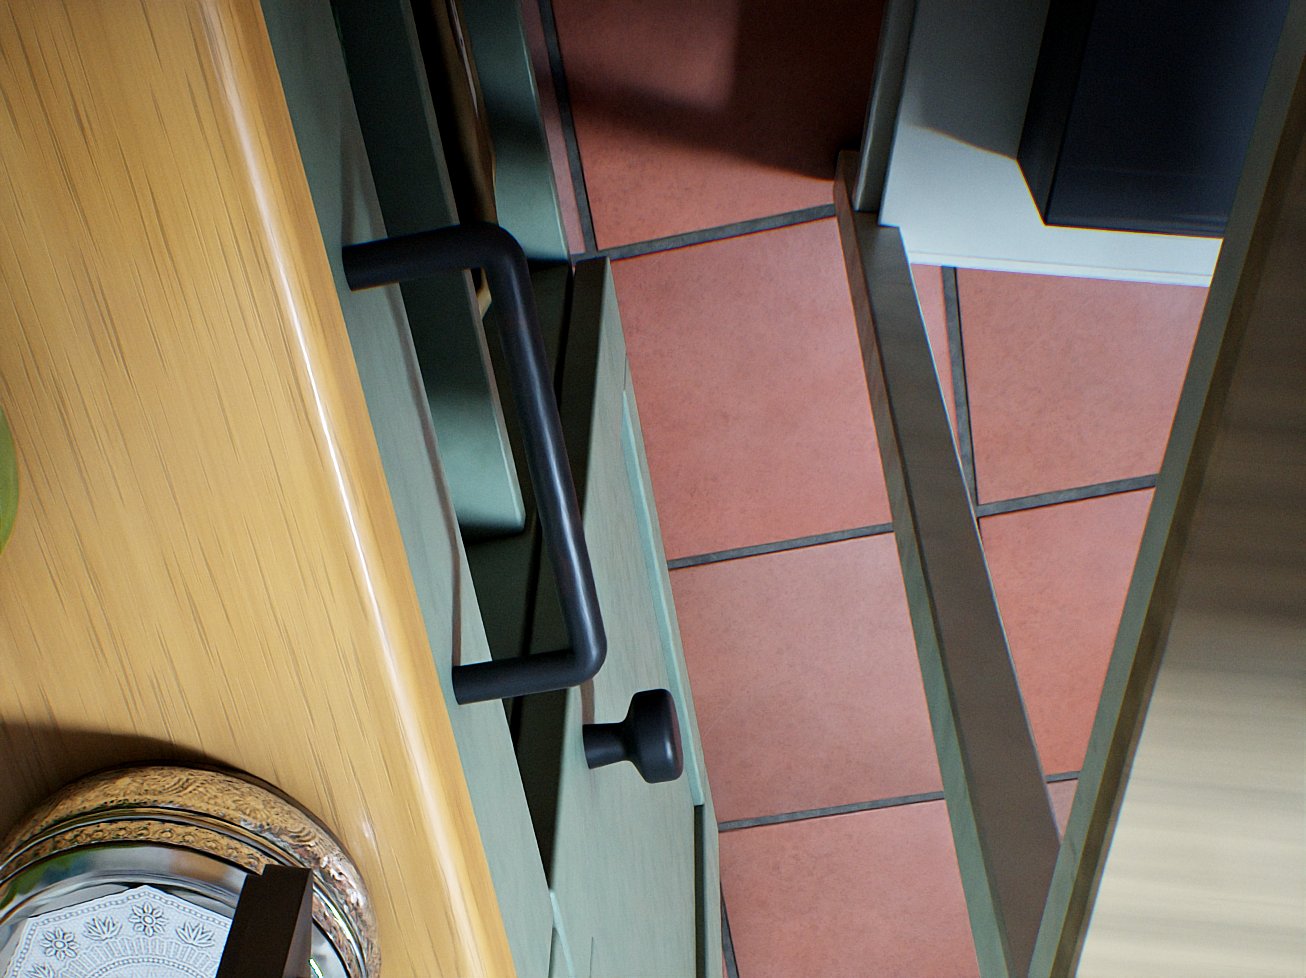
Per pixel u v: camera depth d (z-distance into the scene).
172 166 0.370
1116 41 0.955
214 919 0.412
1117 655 0.501
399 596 0.421
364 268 0.496
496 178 1.151
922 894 1.499
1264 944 0.504
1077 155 0.981
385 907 0.451
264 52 0.377
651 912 0.996
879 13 1.192
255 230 0.376
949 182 1.090
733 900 1.511
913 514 0.816
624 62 1.212
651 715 0.779
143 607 0.416
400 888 0.448
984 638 0.734
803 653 1.403
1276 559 0.452
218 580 0.412
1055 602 1.374
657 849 1.062
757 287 1.275
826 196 1.245
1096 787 0.508
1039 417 1.309
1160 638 0.464
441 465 0.584
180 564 0.411
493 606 0.842
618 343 1.166
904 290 1.024
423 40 1.107
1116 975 0.511
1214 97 0.966
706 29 1.201
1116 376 1.294
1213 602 0.458
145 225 0.376
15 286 0.383
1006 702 0.698
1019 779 0.658
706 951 1.182
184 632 0.418
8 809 0.443
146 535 0.408
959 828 0.661
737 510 1.351
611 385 1.094
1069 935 0.515
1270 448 0.439
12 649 0.423
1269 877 0.494
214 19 0.359
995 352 1.289
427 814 0.439
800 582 1.376
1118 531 1.346
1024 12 1.047
